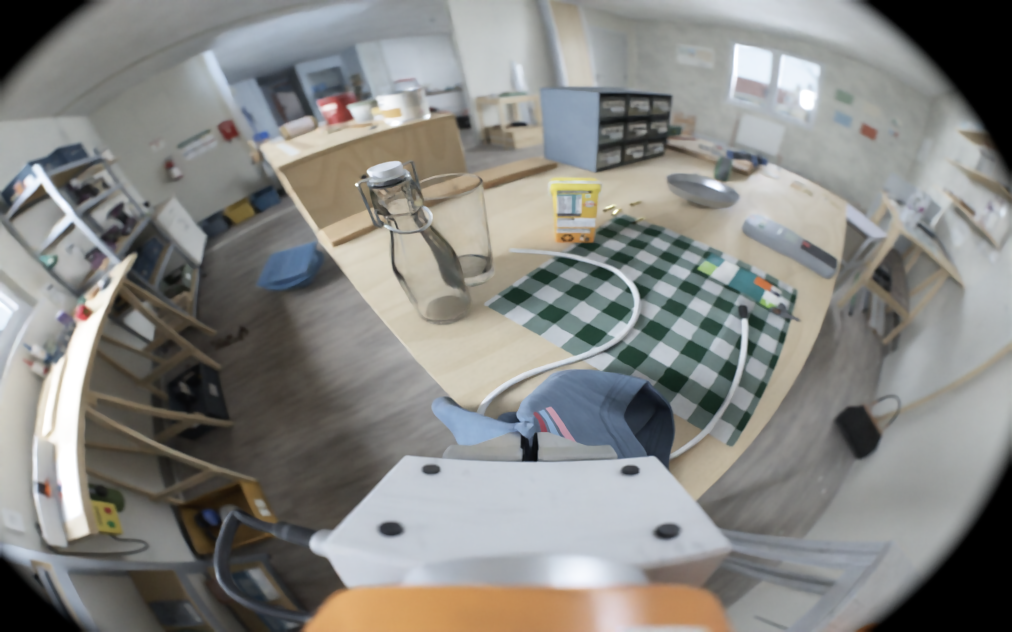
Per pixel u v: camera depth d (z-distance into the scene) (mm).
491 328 326
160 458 914
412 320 347
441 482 84
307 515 834
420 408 1123
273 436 1080
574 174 571
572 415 197
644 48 2533
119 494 354
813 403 821
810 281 306
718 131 3031
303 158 454
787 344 253
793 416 818
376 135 494
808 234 379
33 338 464
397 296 377
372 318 1468
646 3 1232
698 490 181
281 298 1683
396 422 1092
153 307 1662
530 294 351
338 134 566
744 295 307
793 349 247
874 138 1014
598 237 410
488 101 2539
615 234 412
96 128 955
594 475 84
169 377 1367
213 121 1903
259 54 1989
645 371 267
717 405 229
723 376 247
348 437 1062
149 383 1116
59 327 663
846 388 800
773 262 340
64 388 411
